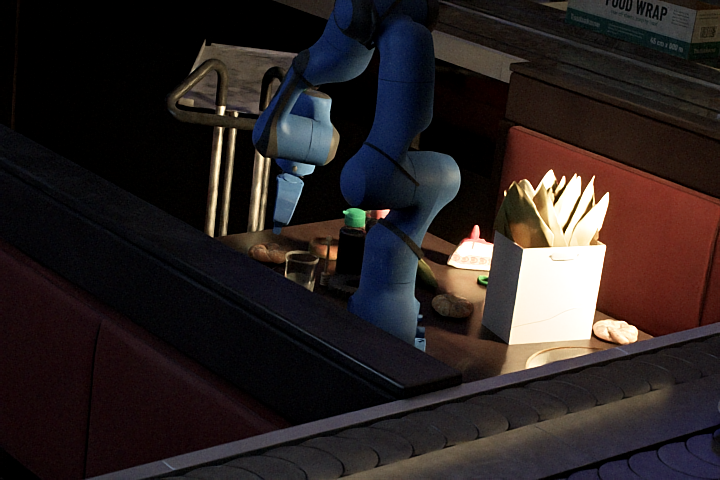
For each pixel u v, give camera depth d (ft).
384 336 7.962
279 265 11.919
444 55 15.658
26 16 21.656
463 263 12.450
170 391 8.694
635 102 13.580
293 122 11.288
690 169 13.178
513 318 11.032
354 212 11.843
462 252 12.419
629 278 13.625
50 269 9.768
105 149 20.586
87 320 9.283
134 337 8.980
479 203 15.629
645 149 13.498
